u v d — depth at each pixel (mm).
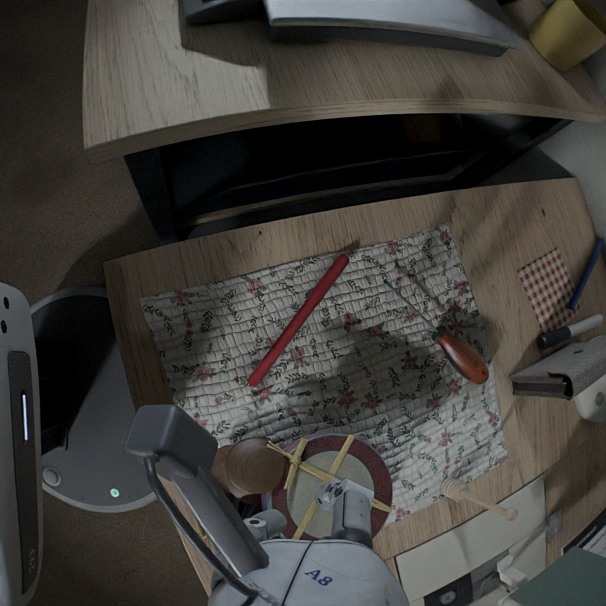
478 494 374
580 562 250
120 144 249
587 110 359
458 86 309
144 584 912
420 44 294
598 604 178
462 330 394
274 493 265
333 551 116
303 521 263
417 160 609
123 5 258
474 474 375
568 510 398
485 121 639
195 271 350
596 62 361
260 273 361
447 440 374
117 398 778
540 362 397
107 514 932
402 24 253
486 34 273
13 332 212
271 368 351
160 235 532
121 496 744
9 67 1038
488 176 652
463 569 357
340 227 383
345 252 380
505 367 400
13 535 169
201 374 338
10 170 1006
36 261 996
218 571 91
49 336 763
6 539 161
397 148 666
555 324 424
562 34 306
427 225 403
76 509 913
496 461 383
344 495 164
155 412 113
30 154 1027
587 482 410
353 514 145
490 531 370
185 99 256
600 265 461
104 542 912
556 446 404
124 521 940
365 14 246
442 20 263
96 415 762
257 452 271
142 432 109
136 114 247
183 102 255
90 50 247
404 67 300
